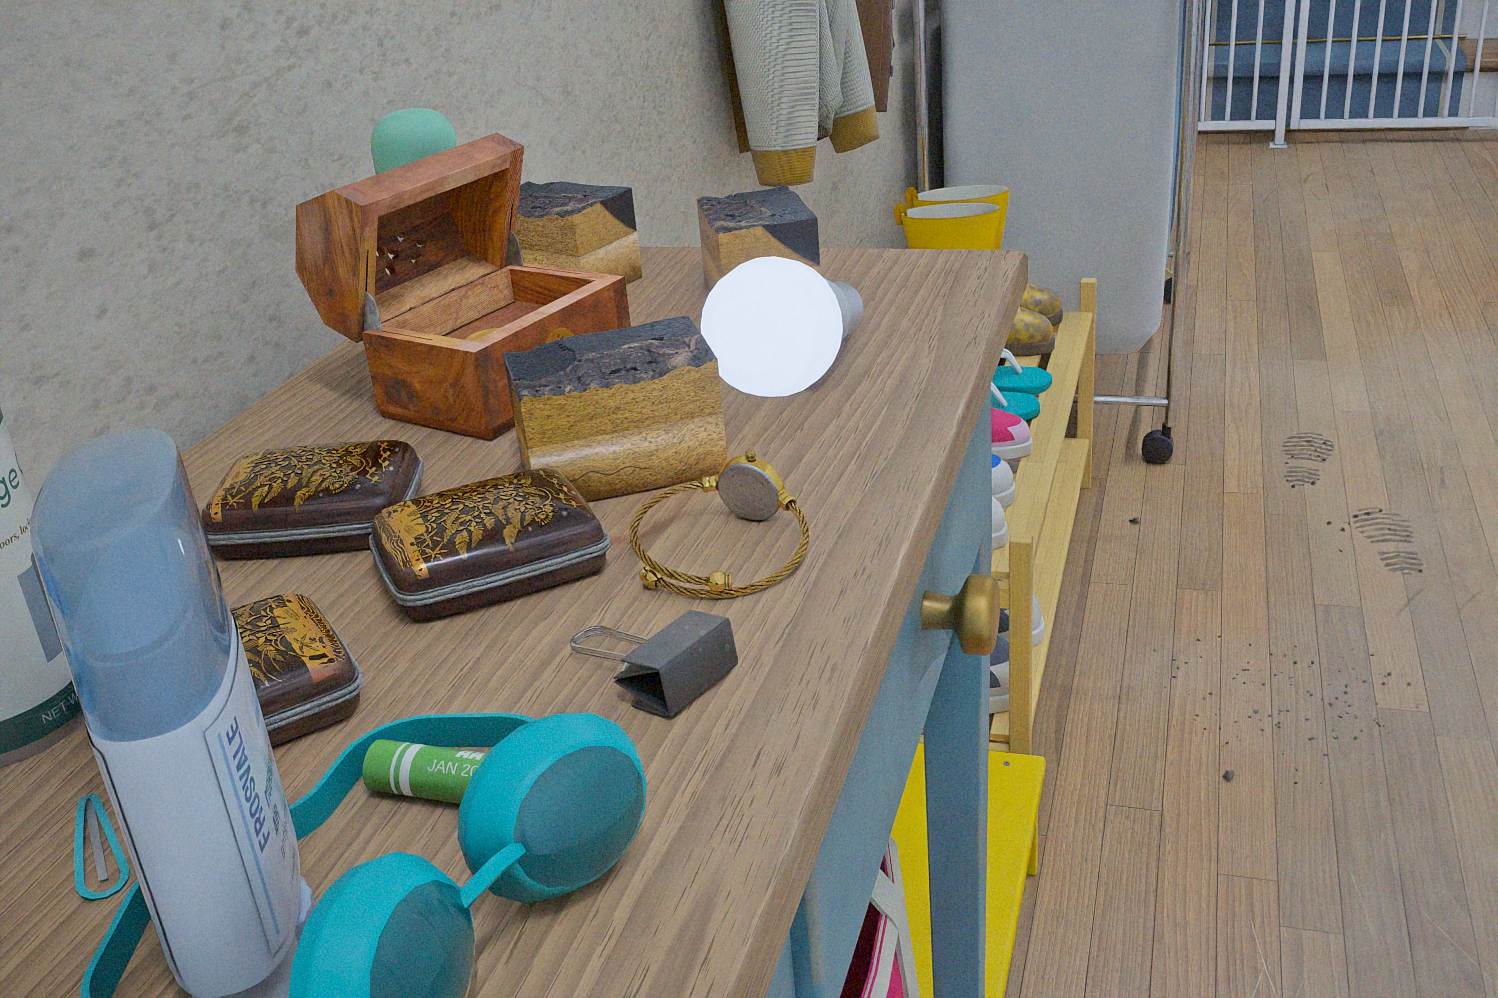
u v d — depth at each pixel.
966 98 2.122
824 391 0.631
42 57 0.566
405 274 0.669
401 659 0.463
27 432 0.569
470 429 0.614
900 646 0.567
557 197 0.773
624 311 0.671
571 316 0.639
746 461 0.515
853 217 1.887
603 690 0.438
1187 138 2.043
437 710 0.436
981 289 0.732
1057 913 1.422
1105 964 1.358
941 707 0.871
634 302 0.758
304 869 0.376
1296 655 1.779
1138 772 1.604
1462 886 1.410
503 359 0.607
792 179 1.307
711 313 0.605
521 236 0.766
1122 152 2.093
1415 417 2.345
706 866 0.364
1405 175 3.555
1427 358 2.552
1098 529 2.101
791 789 0.388
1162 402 2.231
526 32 0.961
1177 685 1.744
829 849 0.468
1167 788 1.576
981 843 0.919
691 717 0.422
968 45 2.089
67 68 0.578
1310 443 2.292
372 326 0.627
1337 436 2.307
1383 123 3.791
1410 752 1.597
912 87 2.208
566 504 0.496
